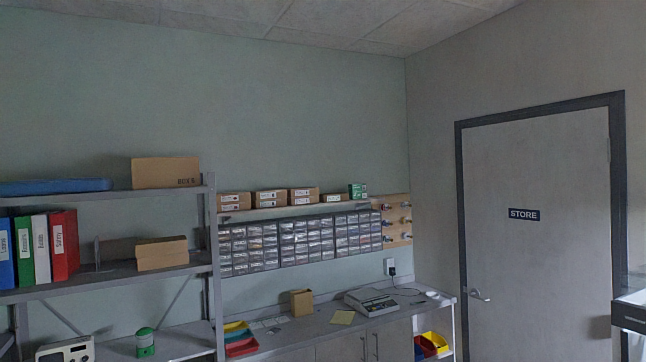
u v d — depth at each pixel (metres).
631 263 1.525
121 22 1.881
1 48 1.658
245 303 2.191
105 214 1.851
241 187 2.177
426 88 2.567
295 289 2.344
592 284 1.655
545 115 1.815
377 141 2.644
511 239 2.014
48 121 1.740
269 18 1.929
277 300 2.287
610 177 1.568
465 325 2.348
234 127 2.156
